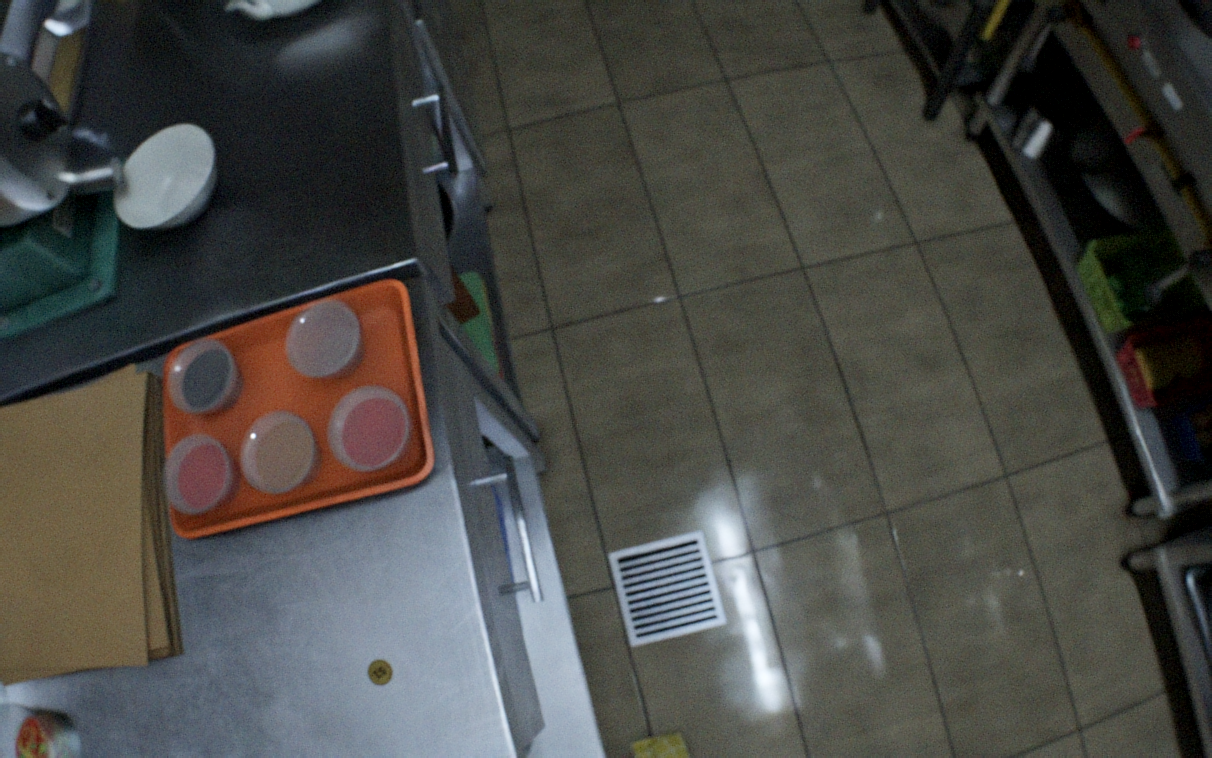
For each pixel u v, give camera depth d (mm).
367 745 567
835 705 1336
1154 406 1291
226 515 631
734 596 1415
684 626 1537
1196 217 950
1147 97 928
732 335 1575
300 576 615
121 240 731
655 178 1705
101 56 836
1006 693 1311
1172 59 848
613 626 1414
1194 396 1289
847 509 1449
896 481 1458
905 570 1404
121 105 799
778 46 1809
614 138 1748
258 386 669
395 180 718
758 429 1511
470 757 561
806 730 1326
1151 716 1260
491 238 1687
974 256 1594
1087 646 1321
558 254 1661
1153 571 1351
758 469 1487
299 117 757
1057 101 1404
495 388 1134
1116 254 1387
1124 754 1244
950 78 1543
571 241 1669
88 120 799
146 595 582
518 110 1796
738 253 1632
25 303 694
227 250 711
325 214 713
